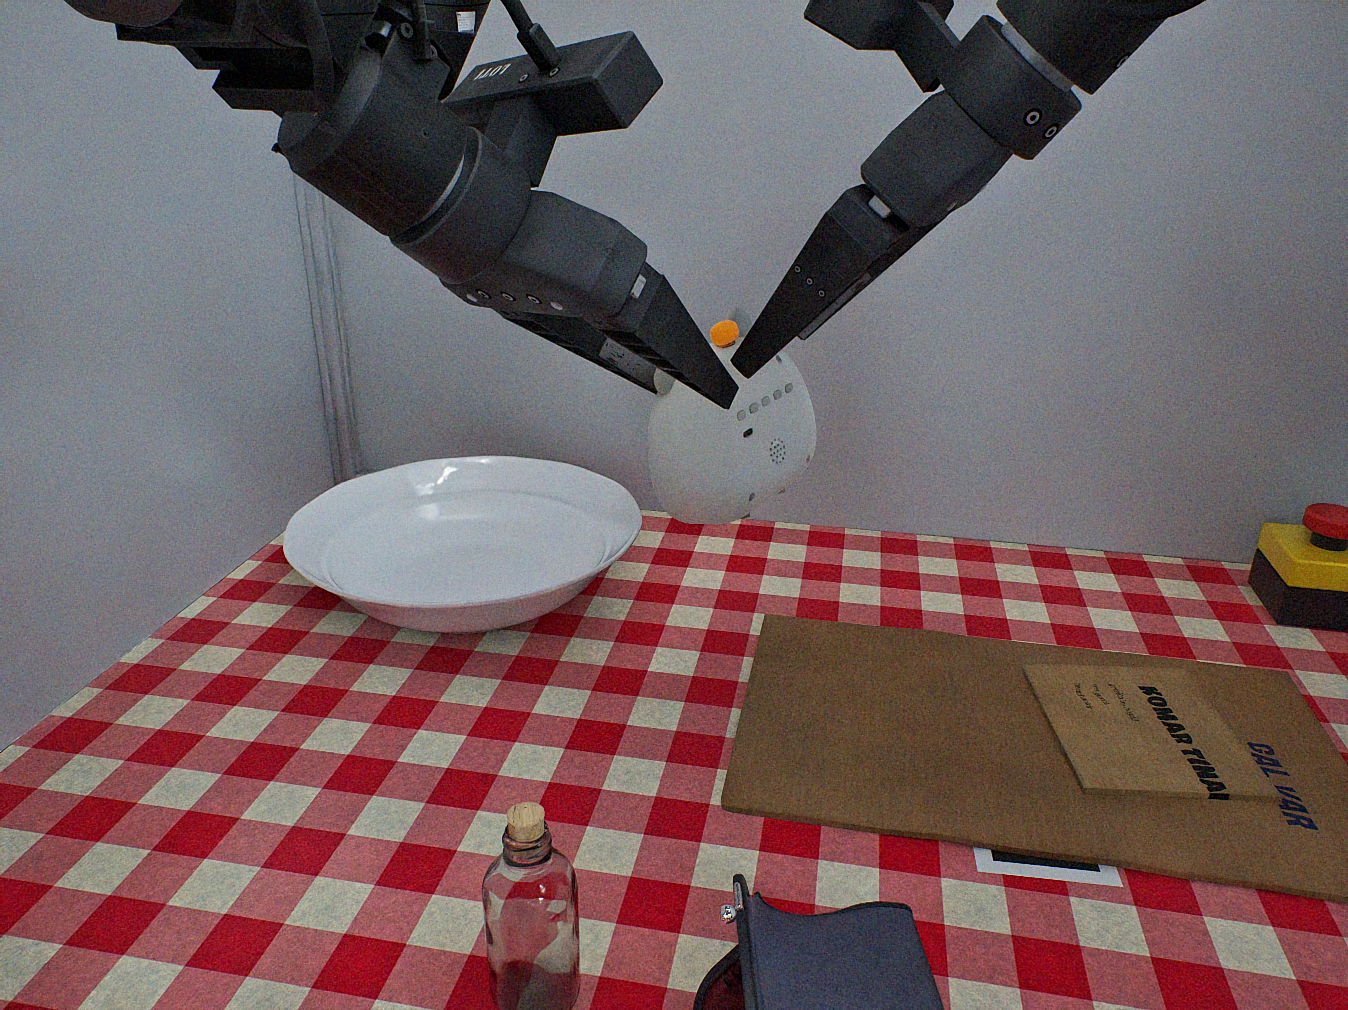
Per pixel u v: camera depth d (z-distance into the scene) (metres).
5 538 0.587
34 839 0.532
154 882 0.506
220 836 0.536
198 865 0.516
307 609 0.754
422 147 0.398
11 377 0.581
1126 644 0.723
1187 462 0.818
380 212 0.409
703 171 0.798
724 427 0.544
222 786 0.572
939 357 0.822
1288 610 0.745
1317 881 0.510
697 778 0.583
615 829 0.544
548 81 0.430
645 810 0.558
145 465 0.697
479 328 0.887
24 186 0.579
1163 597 0.788
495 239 0.428
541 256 0.426
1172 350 0.786
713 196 0.804
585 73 0.411
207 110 0.729
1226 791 0.565
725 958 0.435
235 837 0.535
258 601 0.764
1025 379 0.816
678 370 0.494
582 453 0.916
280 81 0.361
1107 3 0.410
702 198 0.807
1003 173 0.758
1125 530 0.850
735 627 0.738
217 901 0.495
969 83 0.442
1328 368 0.771
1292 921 0.492
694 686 0.668
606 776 0.583
